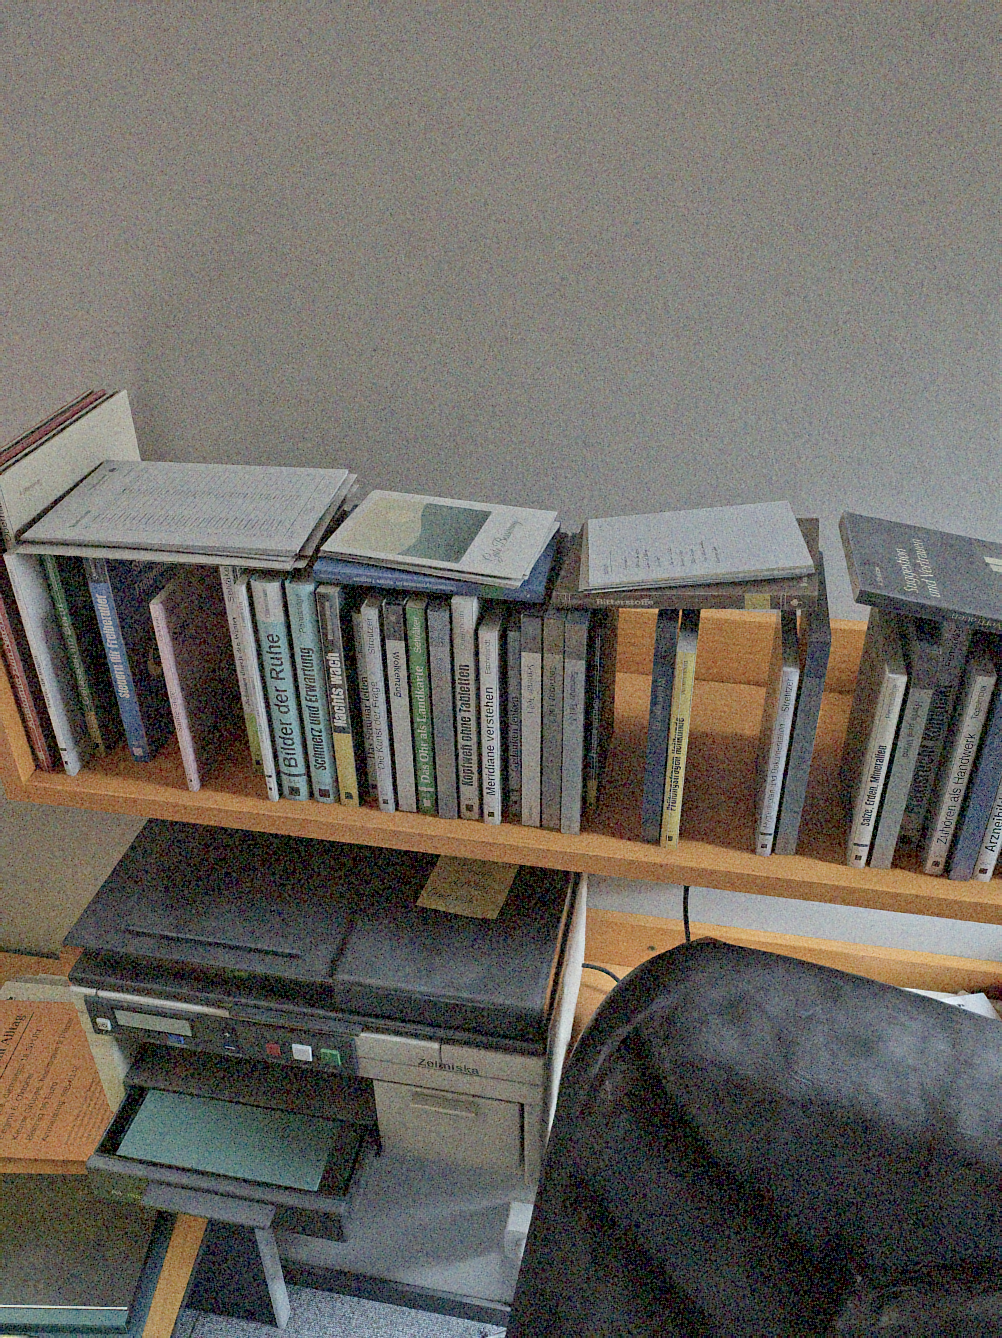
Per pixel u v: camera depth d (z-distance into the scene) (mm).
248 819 891
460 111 826
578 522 989
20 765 913
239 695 972
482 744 826
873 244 820
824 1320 863
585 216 849
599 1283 905
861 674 848
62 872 1391
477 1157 1020
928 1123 774
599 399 924
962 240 807
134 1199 1011
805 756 781
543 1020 918
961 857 795
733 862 828
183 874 1047
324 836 885
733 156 806
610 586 746
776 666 801
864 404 884
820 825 861
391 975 934
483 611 805
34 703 898
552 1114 1038
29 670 887
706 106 793
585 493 973
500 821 869
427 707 823
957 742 753
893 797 782
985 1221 752
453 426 963
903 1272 804
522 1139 1034
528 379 927
